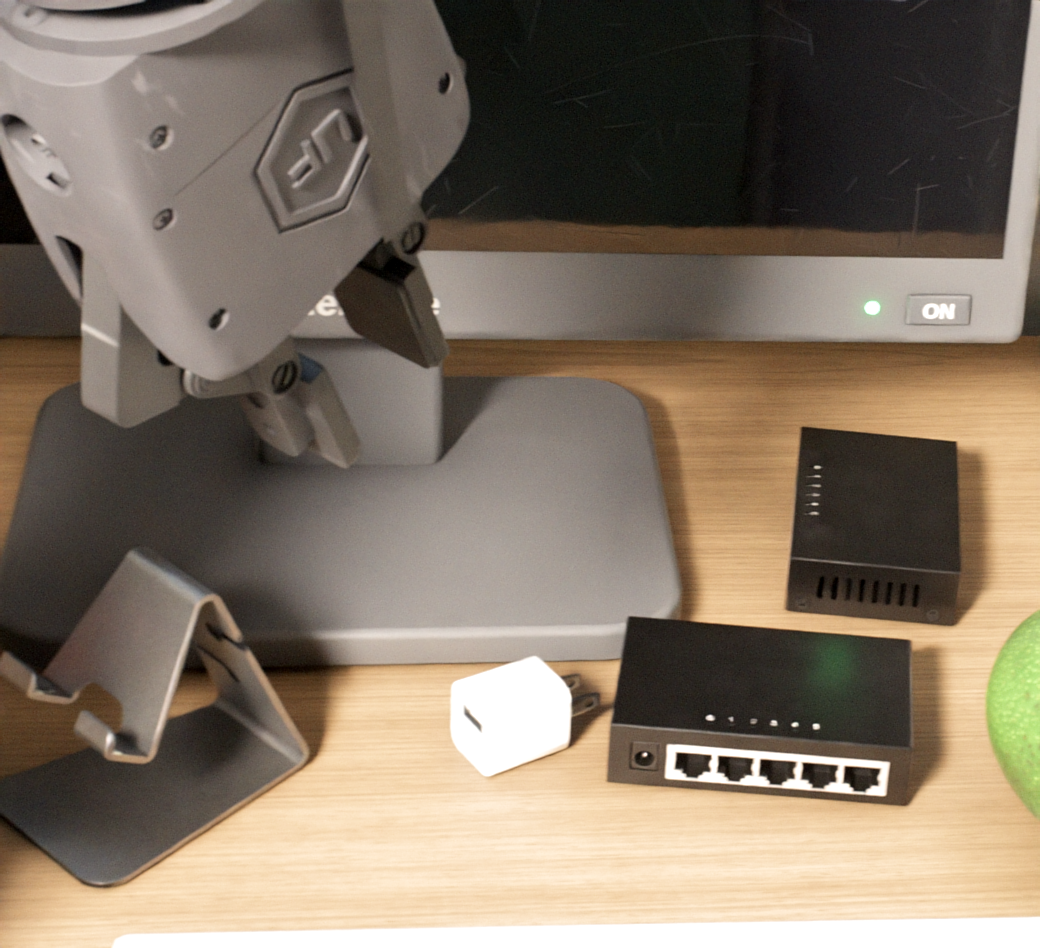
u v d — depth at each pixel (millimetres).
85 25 498
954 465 967
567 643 858
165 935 692
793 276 890
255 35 522
